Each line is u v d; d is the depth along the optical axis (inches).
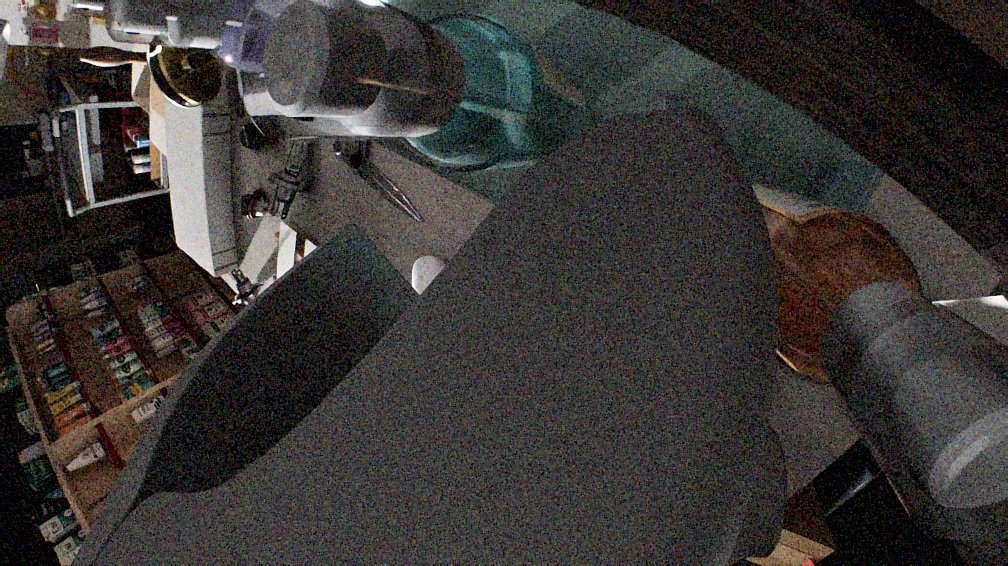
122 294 76.06
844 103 27.89
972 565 30.09
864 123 27.46
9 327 46.55
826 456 8.34
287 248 13.69
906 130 25.33
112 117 51.92
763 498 4.61
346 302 3.22
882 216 6.21
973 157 22.14
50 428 43.19
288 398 2.57
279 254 14.09
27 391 41.40
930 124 23.77
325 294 3.03
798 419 8.49
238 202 16.15
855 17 24.30
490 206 10.50
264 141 13.17
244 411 2.18
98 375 58.01
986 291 5.19
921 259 5.94
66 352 49.13
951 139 22.97
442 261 11.41
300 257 13.52
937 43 20.84
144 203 112.79
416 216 11.53
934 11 17.93
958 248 5.39
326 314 3.02
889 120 25.99
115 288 73.27
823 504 34.05
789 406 8.53
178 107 13.95
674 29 33.29
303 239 14.29
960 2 15.16
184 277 96.32
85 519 34.56
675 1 32.12
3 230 79.08
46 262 84.58
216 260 16.41
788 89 30.27
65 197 33.23
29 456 37.73
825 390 7.94
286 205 12.79
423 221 11.57
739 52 31.27
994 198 21.86
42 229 91.25
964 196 23.69
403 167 11.29
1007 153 19.97
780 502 4.46
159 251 86.85
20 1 24.21
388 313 3.77
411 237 12.02
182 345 71.43
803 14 26.79
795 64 29.04
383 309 3.71
